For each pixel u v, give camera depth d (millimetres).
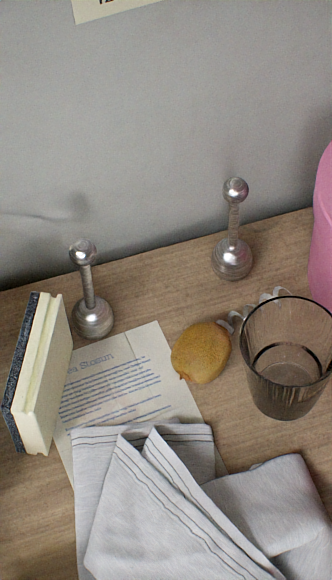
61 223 1098
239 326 1097
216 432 1044
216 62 978
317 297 1095
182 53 956
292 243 1143
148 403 1059
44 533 1000
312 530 947
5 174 1014
